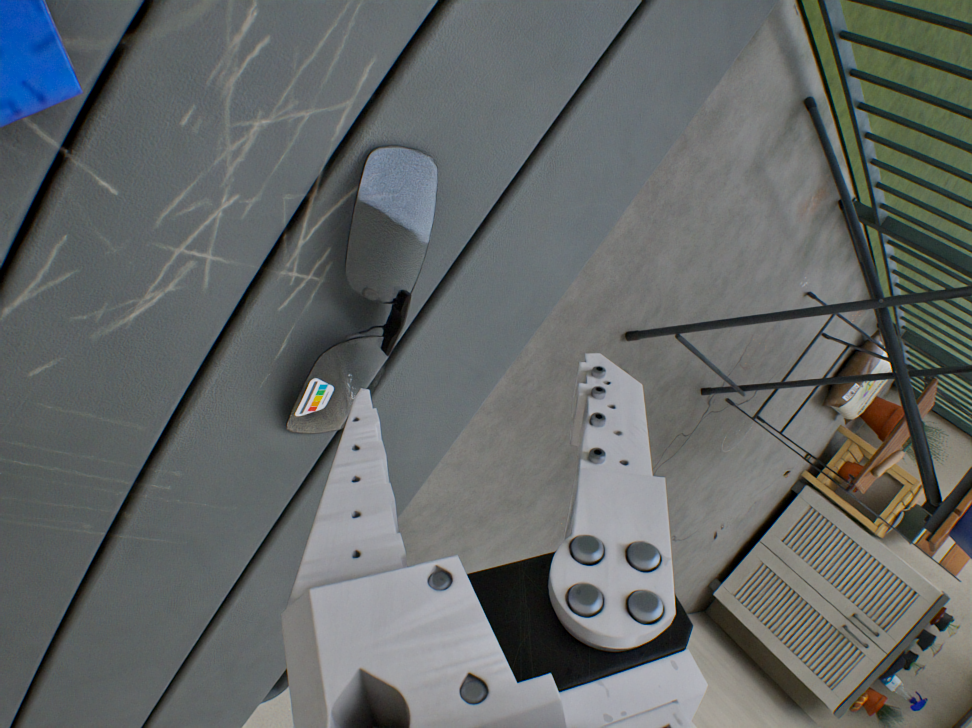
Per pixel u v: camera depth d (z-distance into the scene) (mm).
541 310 325
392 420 306
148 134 175
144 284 199
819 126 1267
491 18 218
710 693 2622
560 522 1752
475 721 89
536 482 1545
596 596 100
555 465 1552
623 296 1320
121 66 161
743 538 3144
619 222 1179
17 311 179
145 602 277
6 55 124
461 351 307
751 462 2488
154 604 281
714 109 1155
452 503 1383
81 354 199
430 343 292
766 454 2553
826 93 1369
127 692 303
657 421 1751
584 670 99
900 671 2912
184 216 195
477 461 1347
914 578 2671
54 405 202
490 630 100
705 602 3488
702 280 1472
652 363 1551
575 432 167
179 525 264
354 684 95
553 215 292
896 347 1071
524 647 102
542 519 1677
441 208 253
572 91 257
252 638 339
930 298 1037
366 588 105
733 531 2938
